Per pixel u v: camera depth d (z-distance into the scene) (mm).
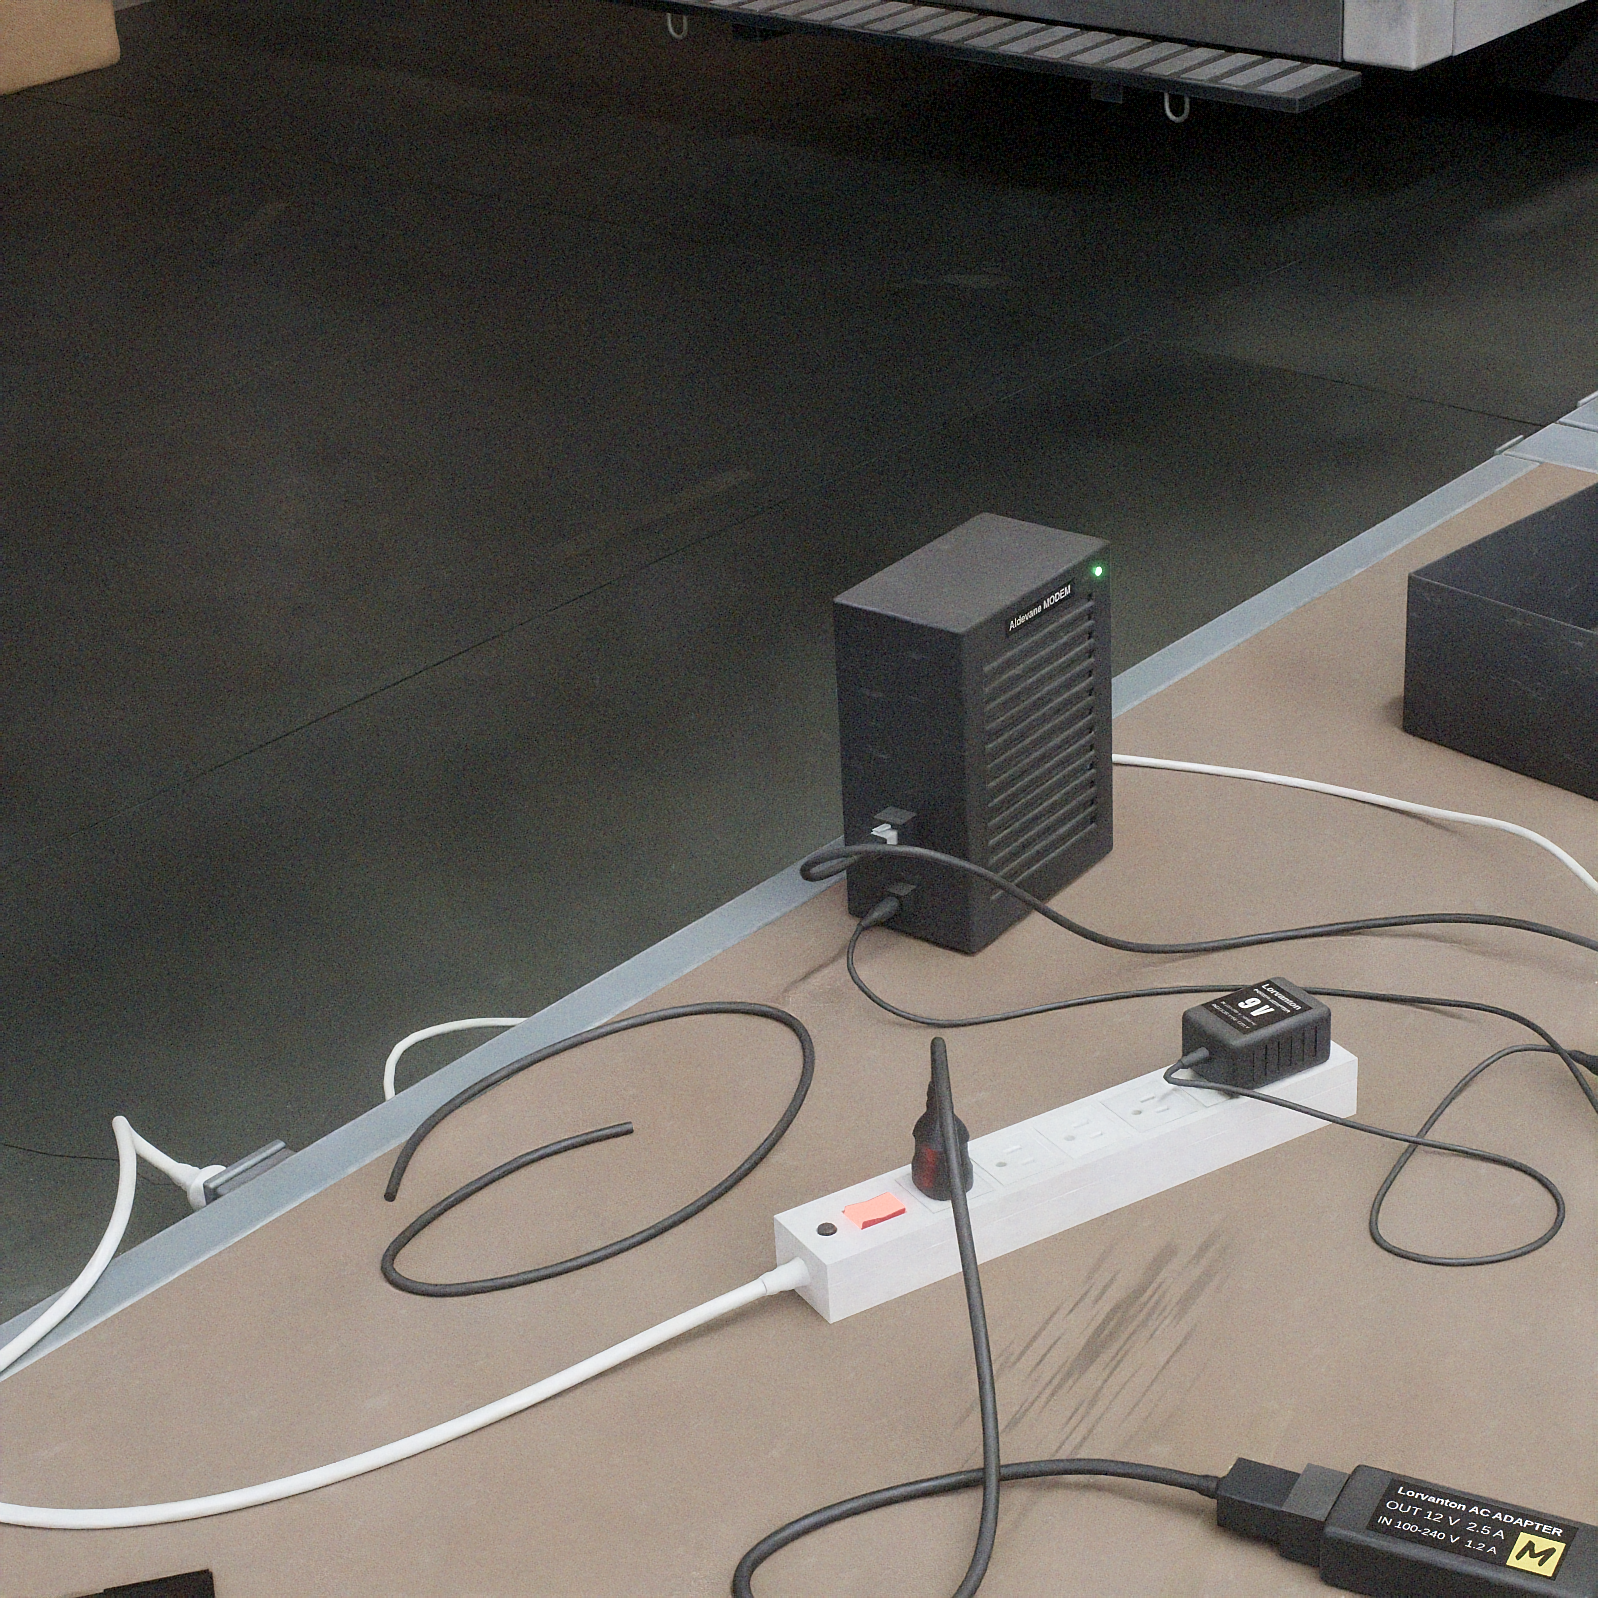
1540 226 5902
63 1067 3523
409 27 7758
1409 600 2031
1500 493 2425
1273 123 6607
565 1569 1394
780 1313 1552
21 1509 1437
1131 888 1909
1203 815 1987
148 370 5597
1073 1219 1601
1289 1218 1599
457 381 5460
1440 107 6647
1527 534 2104
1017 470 4956
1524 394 5133
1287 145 6459
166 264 6146
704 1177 1660
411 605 4613
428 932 3751
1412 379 5221
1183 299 5641
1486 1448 1434
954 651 1760
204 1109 3431
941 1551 1392
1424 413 5081
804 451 5078
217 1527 1432
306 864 3919
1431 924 1852
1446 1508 1353
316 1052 3523
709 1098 1727
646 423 5229
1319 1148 1653
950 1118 1479
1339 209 6060
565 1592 1381
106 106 7239
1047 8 6031
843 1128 1694
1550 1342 1499
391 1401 1506
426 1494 1445
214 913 3820
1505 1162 1628
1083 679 1874
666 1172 1666
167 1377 1532
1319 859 1929
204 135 6982
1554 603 2151
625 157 6639
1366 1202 1608
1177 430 5073
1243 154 6419
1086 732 1893
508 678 4372
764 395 5317
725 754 4128
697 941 1882
